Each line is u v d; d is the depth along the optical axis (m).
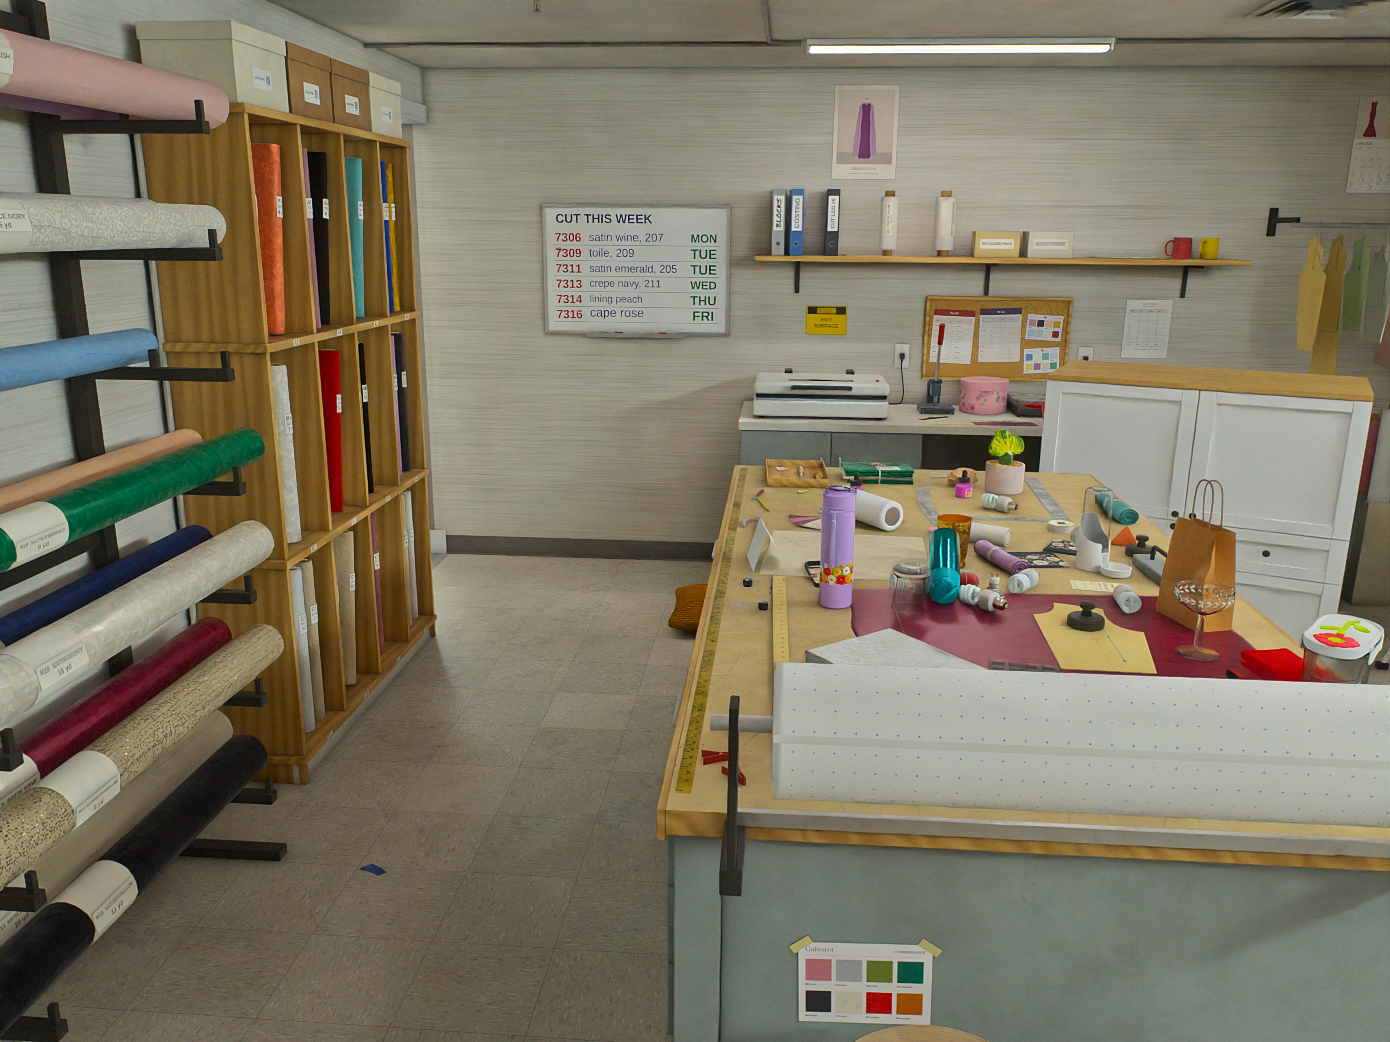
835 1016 1.695
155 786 2.874
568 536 5.886
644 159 5.355
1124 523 3.136
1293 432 3.716
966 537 2.701
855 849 1.620
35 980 2.155
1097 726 1.322
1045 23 4.042
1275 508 3.795
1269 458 3.769
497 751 3.714
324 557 3.631
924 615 2.389
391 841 3.166
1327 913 1.585
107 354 2.637
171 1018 2.454
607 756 3.686
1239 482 3.830
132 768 2.428
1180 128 5.126
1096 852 1.546
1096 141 5.170
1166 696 1.332
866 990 1.679
